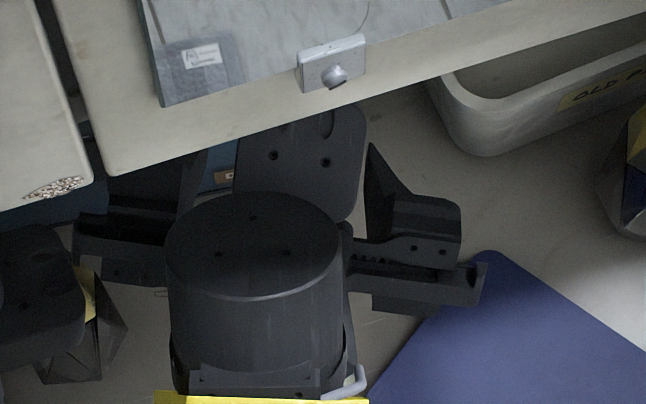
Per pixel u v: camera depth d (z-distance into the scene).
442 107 0.944
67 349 0.713
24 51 0.371
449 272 0.762
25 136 0.406
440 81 0.913
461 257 0.943
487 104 0.874
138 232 0.761
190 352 0.637
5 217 0.930
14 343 0.690
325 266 0.620
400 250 0.754
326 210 0.683
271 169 0.680
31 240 0.711
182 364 0.646
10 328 0.691
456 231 0.753
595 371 0.900
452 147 0.965
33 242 0.711
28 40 0.368
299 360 0.630
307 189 0.682
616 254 0.939
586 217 0.947
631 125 0.864
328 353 0.641
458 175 0.959
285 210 0.646
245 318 0.614
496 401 0.897
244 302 0.609
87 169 0.433
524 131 0.934
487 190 0.955
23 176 0.425
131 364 0.930
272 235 0.635
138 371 0.929
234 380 0.626
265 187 0.682
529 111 0.904
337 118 0.675
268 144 0.678
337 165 0.679
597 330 0.907
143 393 0.925
